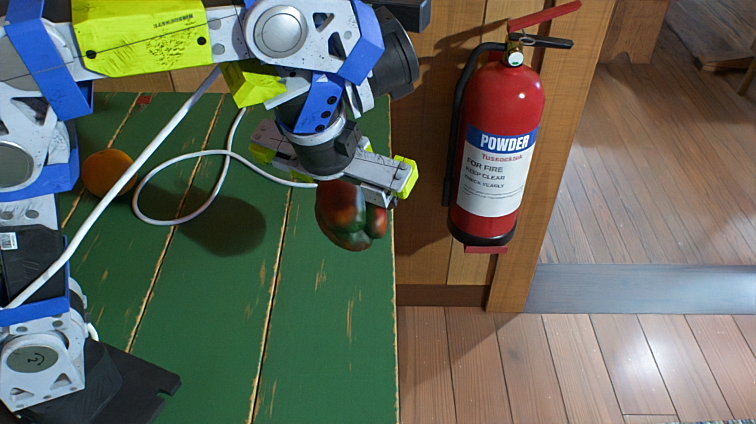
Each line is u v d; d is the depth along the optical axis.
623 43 2.622
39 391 0.504
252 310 0.675
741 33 2.947
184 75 1.124
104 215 0.792
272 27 0.373
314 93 0.427
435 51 1.090
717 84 2.563
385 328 0.659
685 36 2.913
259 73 0.417
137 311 0.672
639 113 2.379
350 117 0.979
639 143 2.222
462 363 1.490
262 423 0.573
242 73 0.407
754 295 1.670
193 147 0.910
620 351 1.524
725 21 3.051
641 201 1.971
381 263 0.733
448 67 1.113
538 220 1.369
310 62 0.402
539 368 1.483
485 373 1.470
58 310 0.455
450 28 1.059
